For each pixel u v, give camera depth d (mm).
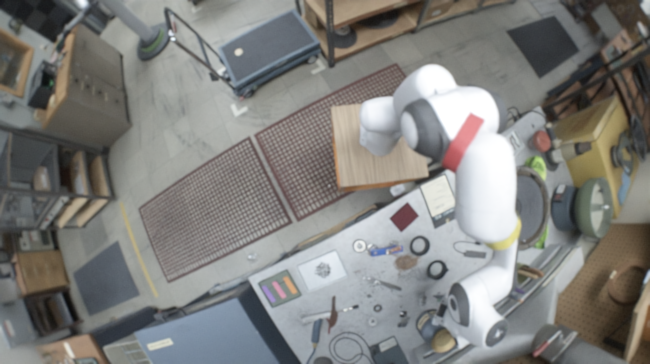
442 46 1799
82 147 1606
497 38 1769
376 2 1329
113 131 1823
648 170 393
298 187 1750
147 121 1948
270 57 1561
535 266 676
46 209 1137
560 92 1430
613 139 523
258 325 793
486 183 291
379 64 1818
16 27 610
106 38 2245
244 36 1608
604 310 275
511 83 1705
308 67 1863
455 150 326
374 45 1844
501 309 611
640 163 487
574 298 439
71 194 1303
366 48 1846
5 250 1000
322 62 1859
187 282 1728
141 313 1501
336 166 1609
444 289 751
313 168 1758
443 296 610
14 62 1279
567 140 725
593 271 442
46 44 1129
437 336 599
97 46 1588
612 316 227
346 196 1714
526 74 1700
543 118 786
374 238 798
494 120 333
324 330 769
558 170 751
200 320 774
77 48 1265
